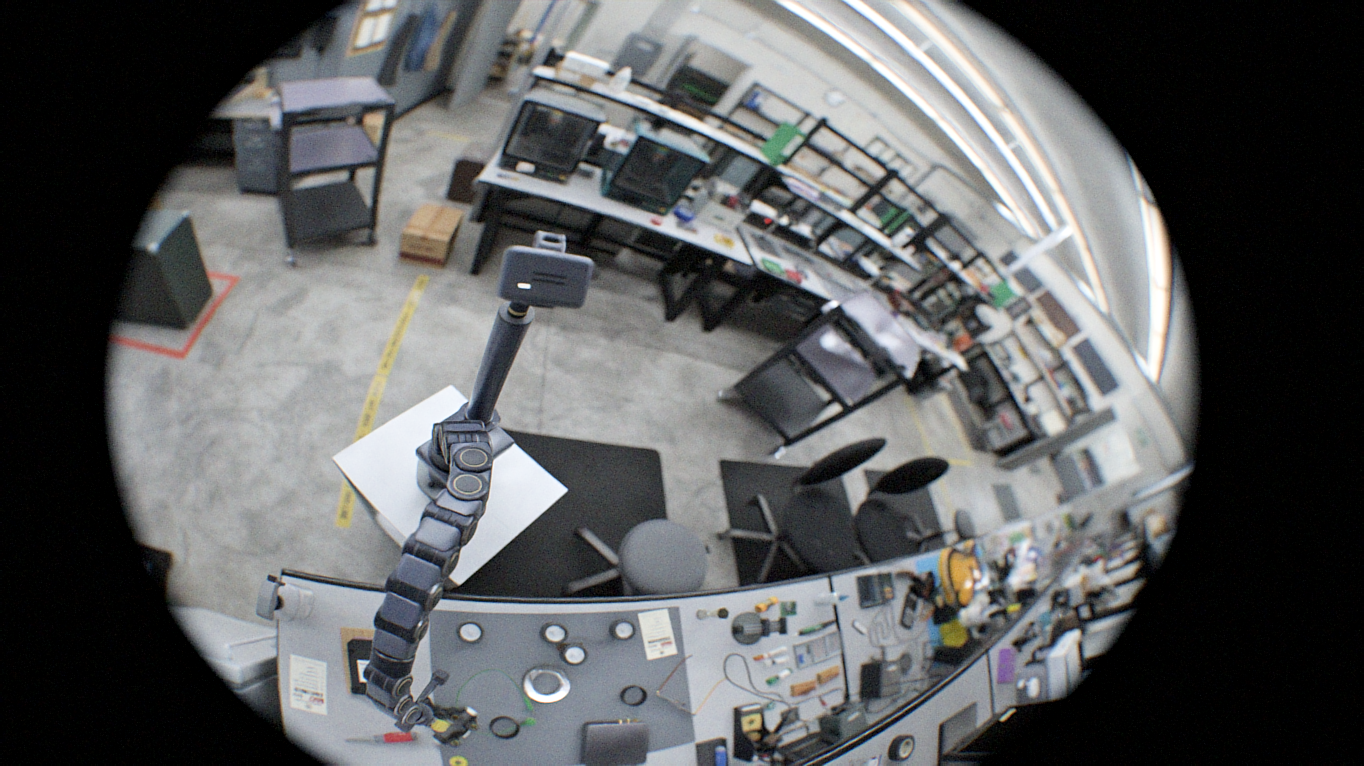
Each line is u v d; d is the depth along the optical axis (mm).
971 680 575
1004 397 5342
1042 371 4806
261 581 941
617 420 2185
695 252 3011
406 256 2073
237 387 1263
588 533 1645
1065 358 4416
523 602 791
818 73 4038
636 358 2525
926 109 3107
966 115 2440
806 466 2662
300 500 1206
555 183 1910
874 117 4588
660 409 2369
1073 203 2049
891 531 1951
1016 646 701
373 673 331
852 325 1899
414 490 832
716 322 2877
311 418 1405
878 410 3642
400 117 3075
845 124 4800
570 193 1906
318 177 2142
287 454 1269
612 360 2424
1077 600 1037
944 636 1260
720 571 1906
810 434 2330
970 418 5096
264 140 1430
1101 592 974
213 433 1107
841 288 2878
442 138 3152
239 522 1009
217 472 1046
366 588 645
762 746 696
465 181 2493
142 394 934
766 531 2087
